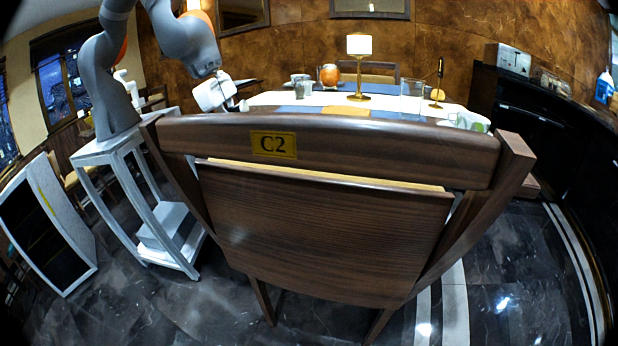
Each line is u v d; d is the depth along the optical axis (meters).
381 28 1.220
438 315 0.627
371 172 0.141
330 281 0.291
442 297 0.696
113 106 0.491
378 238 0.228
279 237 0.278
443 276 0.789
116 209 1.266
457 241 0.163
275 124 0.148
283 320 0.696
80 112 1.044
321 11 1.269
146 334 0.513
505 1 0.676
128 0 0.295
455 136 0.113
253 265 0.338
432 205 0.190
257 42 1.552
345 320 0.687
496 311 0.535
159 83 2.157
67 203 0.686
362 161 0.140
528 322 0.391
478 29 0.933
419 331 0.588
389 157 0.132
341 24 1.291
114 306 0.568
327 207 0.230
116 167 0.438
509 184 0.105
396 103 0.650
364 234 0.231
